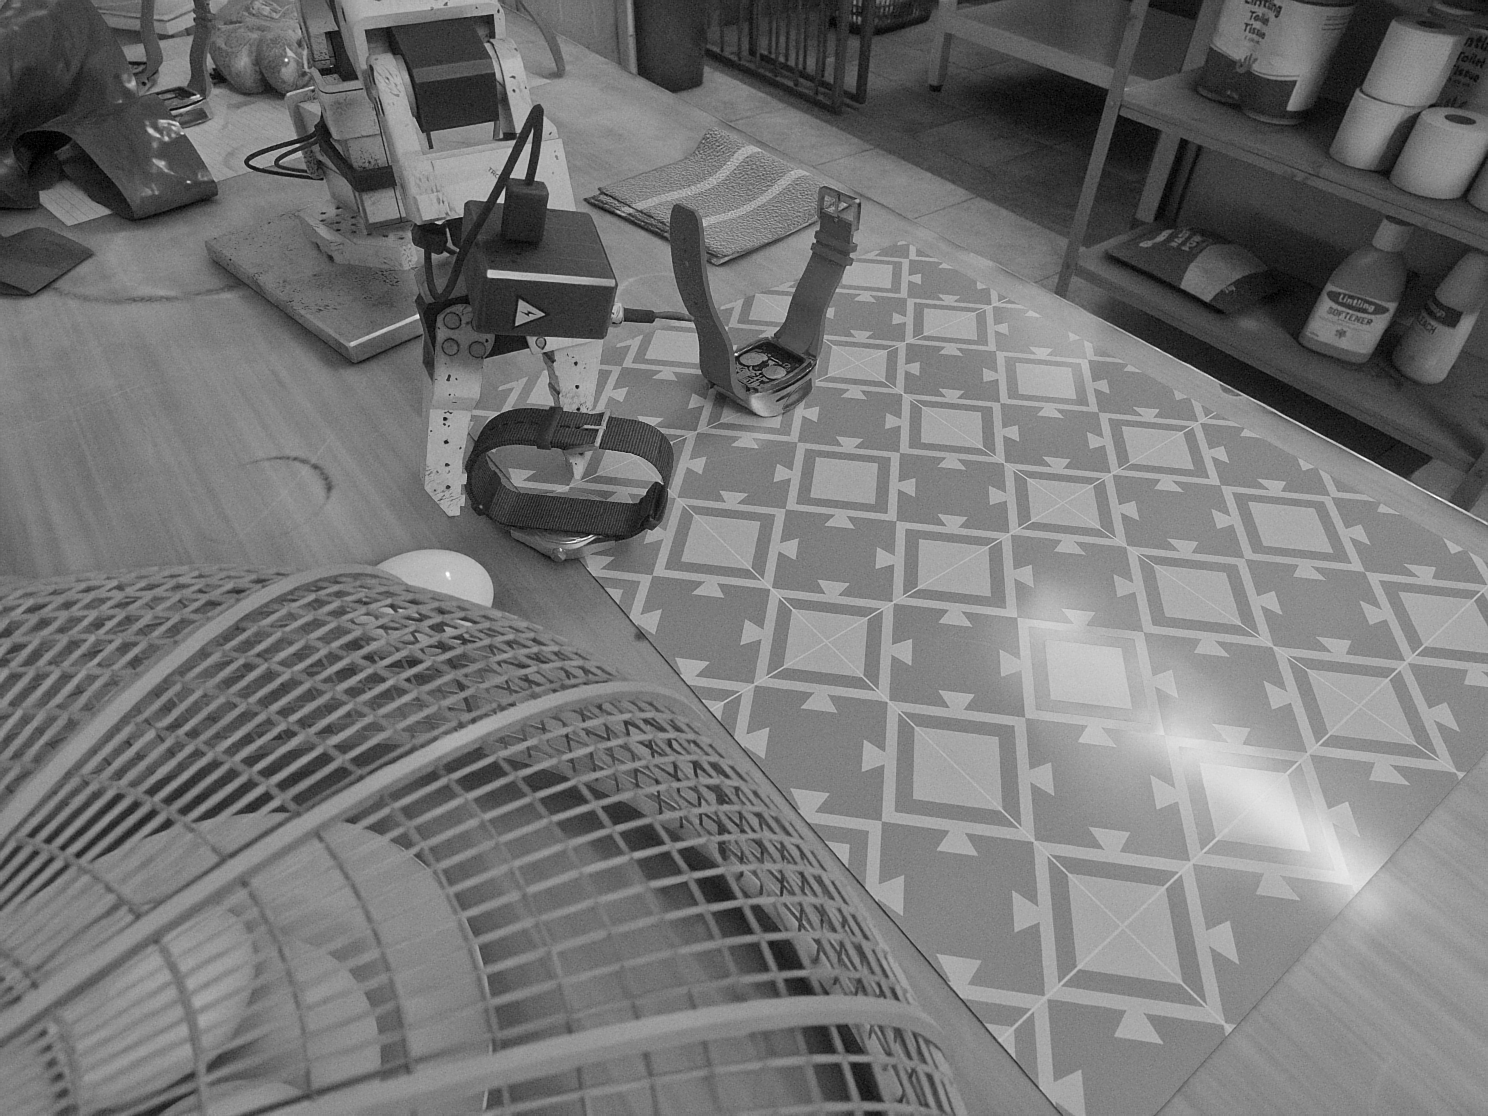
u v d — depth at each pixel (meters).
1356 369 1.654
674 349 0.543
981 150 2.692
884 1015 0.161
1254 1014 0.286
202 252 0.619
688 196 0.677
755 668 0.377
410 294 0.558
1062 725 0.359
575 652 0.222
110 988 0.251
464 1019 0.264
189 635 0.179
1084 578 0.416
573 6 2.557
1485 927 0.306
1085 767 0.346
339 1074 0.266
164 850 0.298
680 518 0.439
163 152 0.647
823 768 0.344
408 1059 0.124
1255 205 1.917
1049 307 0.586
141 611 0.190
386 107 0.322
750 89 3.019
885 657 0.382
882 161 2.623
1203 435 0.492
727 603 0.402
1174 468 0.472
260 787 0.153
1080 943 0.299
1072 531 0.438
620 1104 0.265
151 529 0.430
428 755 0.161
